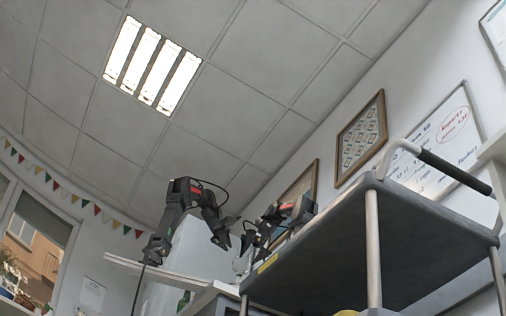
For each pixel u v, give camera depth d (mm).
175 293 2221
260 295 1229
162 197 3490
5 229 2591
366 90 2666
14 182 2988
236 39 2688
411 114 2071
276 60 2771
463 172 1081
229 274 2558
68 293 2633
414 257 1109
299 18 2616
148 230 3703
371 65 2787
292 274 1156
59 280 2729
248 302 1213
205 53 2740
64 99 2947
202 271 2452
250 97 2922
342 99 2924
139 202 3543
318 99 2930
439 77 2028
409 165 1841
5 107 3012
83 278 2869
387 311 713
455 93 1829
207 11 2585
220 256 2616
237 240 2790
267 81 2855
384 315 702
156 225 3709
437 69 2081
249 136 3104
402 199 985
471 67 1844
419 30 2470
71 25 2609
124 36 2737
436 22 2341
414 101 2111
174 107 2980
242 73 2821
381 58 2726
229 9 2580
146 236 3642
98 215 3436
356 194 975
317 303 1247
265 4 2565
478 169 1482
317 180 2585
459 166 1562
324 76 2834
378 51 2736
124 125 3069
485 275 1164
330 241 1068
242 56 2754
